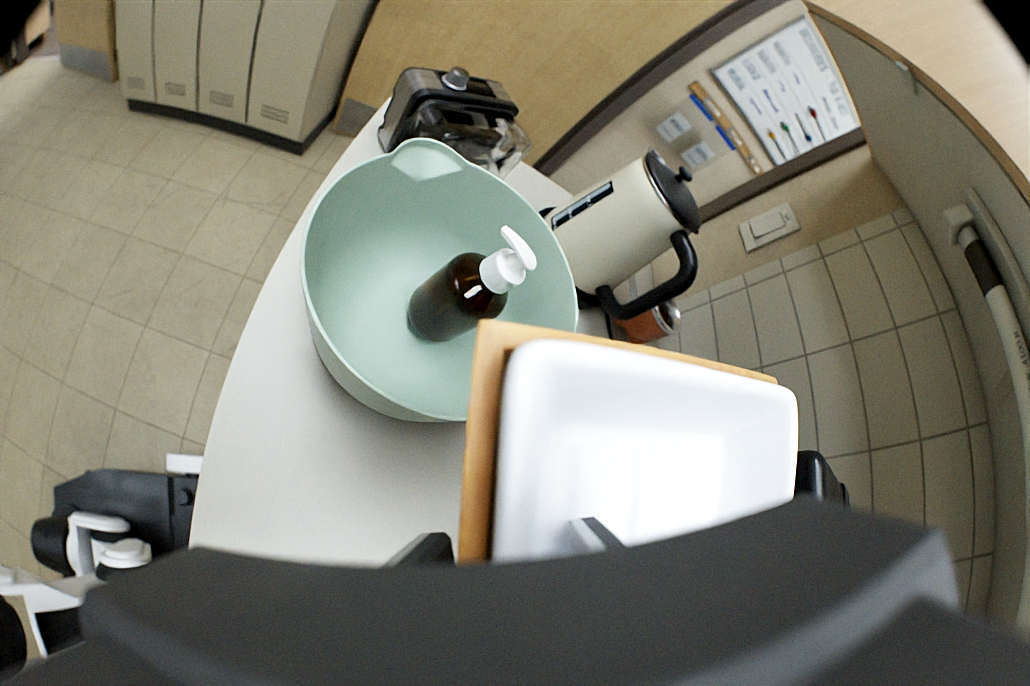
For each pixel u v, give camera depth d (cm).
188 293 86.2
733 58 80.8
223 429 24.1
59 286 48.2
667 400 9.0
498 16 79.9
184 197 85.4
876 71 11.1
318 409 29.8
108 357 64.1
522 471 6.8
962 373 16.7
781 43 63.9
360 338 32.4
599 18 77.0
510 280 26.6
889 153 20.6
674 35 76.8
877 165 27.5
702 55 86.2
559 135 135.5
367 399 23.4
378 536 30.3
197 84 65.9
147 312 75.5
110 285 65.2
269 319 28.3
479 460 7.9
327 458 29.3
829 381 34.4
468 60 99.4
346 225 26.6
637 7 69.2
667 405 9.3
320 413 29.8
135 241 72.0
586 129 133.0
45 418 42.4
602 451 10.2
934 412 20.0
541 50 94.0
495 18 80.8
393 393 32.5
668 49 86.2
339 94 114.7
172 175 81.2
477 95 34.4
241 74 69.2
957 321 17.5
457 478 36.3
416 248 35.6
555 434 9.9
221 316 93.3
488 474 7.9
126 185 66.8
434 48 93.0
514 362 7.0
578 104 117.8
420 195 29.6
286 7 49.4
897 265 26.0
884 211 27.7
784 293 43.0
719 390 8.8
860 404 29.8
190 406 82.6
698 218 37.8
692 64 91.9
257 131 100.5
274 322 28.6
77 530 32.9
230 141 97.7
